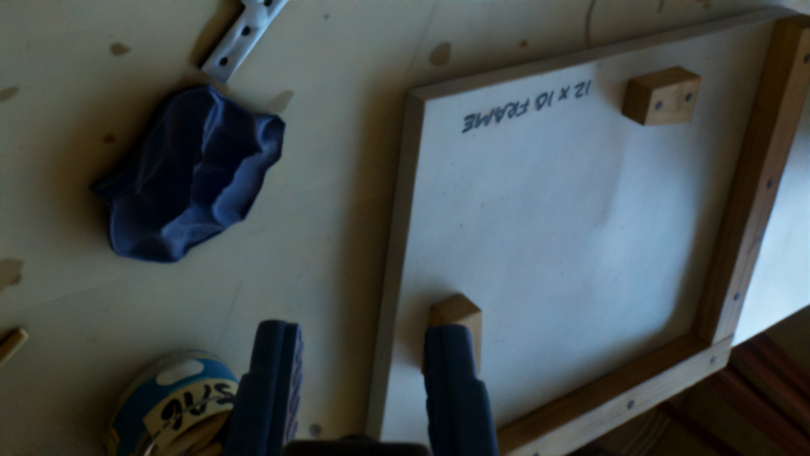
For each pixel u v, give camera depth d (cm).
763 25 75.5
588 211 70.8
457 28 58.4
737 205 81.6
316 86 53.6
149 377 53.2
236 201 52.0
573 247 71.4
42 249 47.2
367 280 62.1
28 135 44.5
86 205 47.7
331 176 56.8
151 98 47.6
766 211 82.3
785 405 255.1
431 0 56.2
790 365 242.5
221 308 55.6
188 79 48.4
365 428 67.8
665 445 272.6
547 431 74.6
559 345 75.4
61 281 48.5
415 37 56.6
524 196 65.5
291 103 53.0
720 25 73.5
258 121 50.1
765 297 99.3
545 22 62.9
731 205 82.1
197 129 47.6
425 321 64.2
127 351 52.7
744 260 83.4
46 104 44.5
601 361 80.3
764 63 77.6
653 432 274.4
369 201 59.5
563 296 73.1
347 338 63.1
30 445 51.2
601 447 255.4
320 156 55.7
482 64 60.9
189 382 52.6
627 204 73.6
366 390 66.3
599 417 78.5
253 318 57.4
